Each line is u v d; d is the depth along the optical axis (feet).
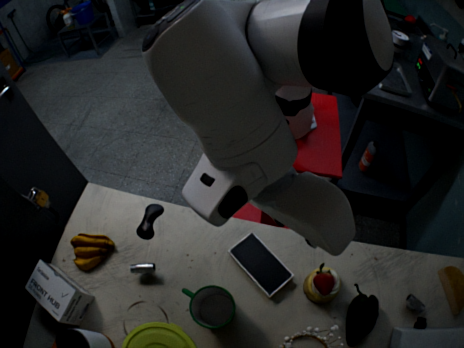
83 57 9.691
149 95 7.541
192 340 1.525
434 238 3.305
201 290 1.517
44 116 7.813
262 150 0.762
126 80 8.150
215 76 0.613
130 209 2.188
